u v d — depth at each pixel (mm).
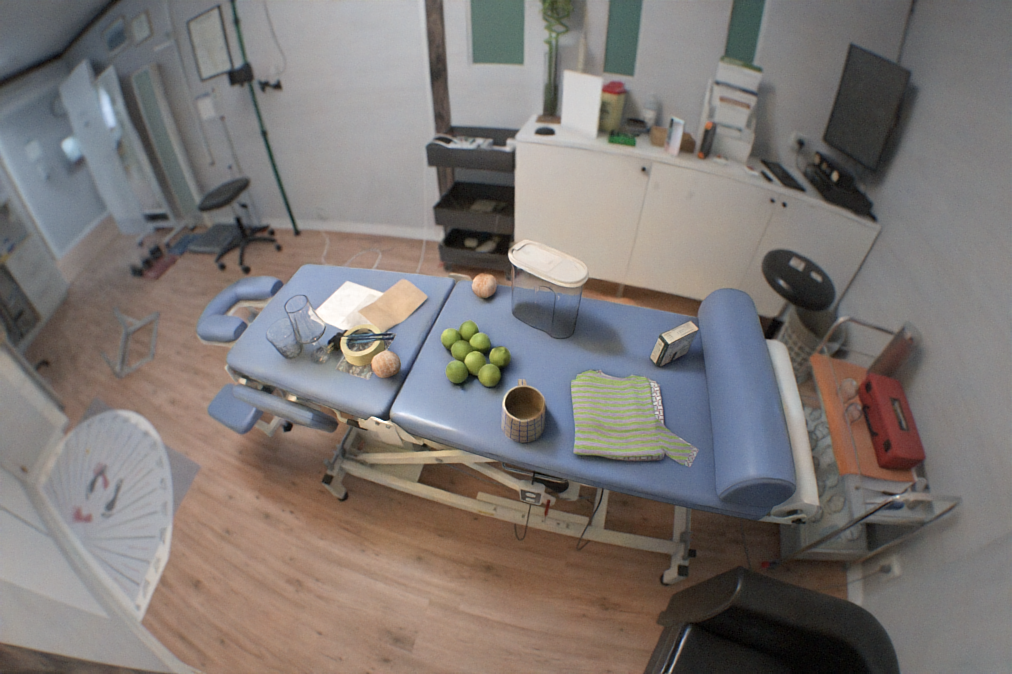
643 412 801
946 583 558
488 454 799
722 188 1438
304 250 2516
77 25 1199
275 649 1001
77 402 1622
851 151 1216
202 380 1765
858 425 996
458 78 1709
